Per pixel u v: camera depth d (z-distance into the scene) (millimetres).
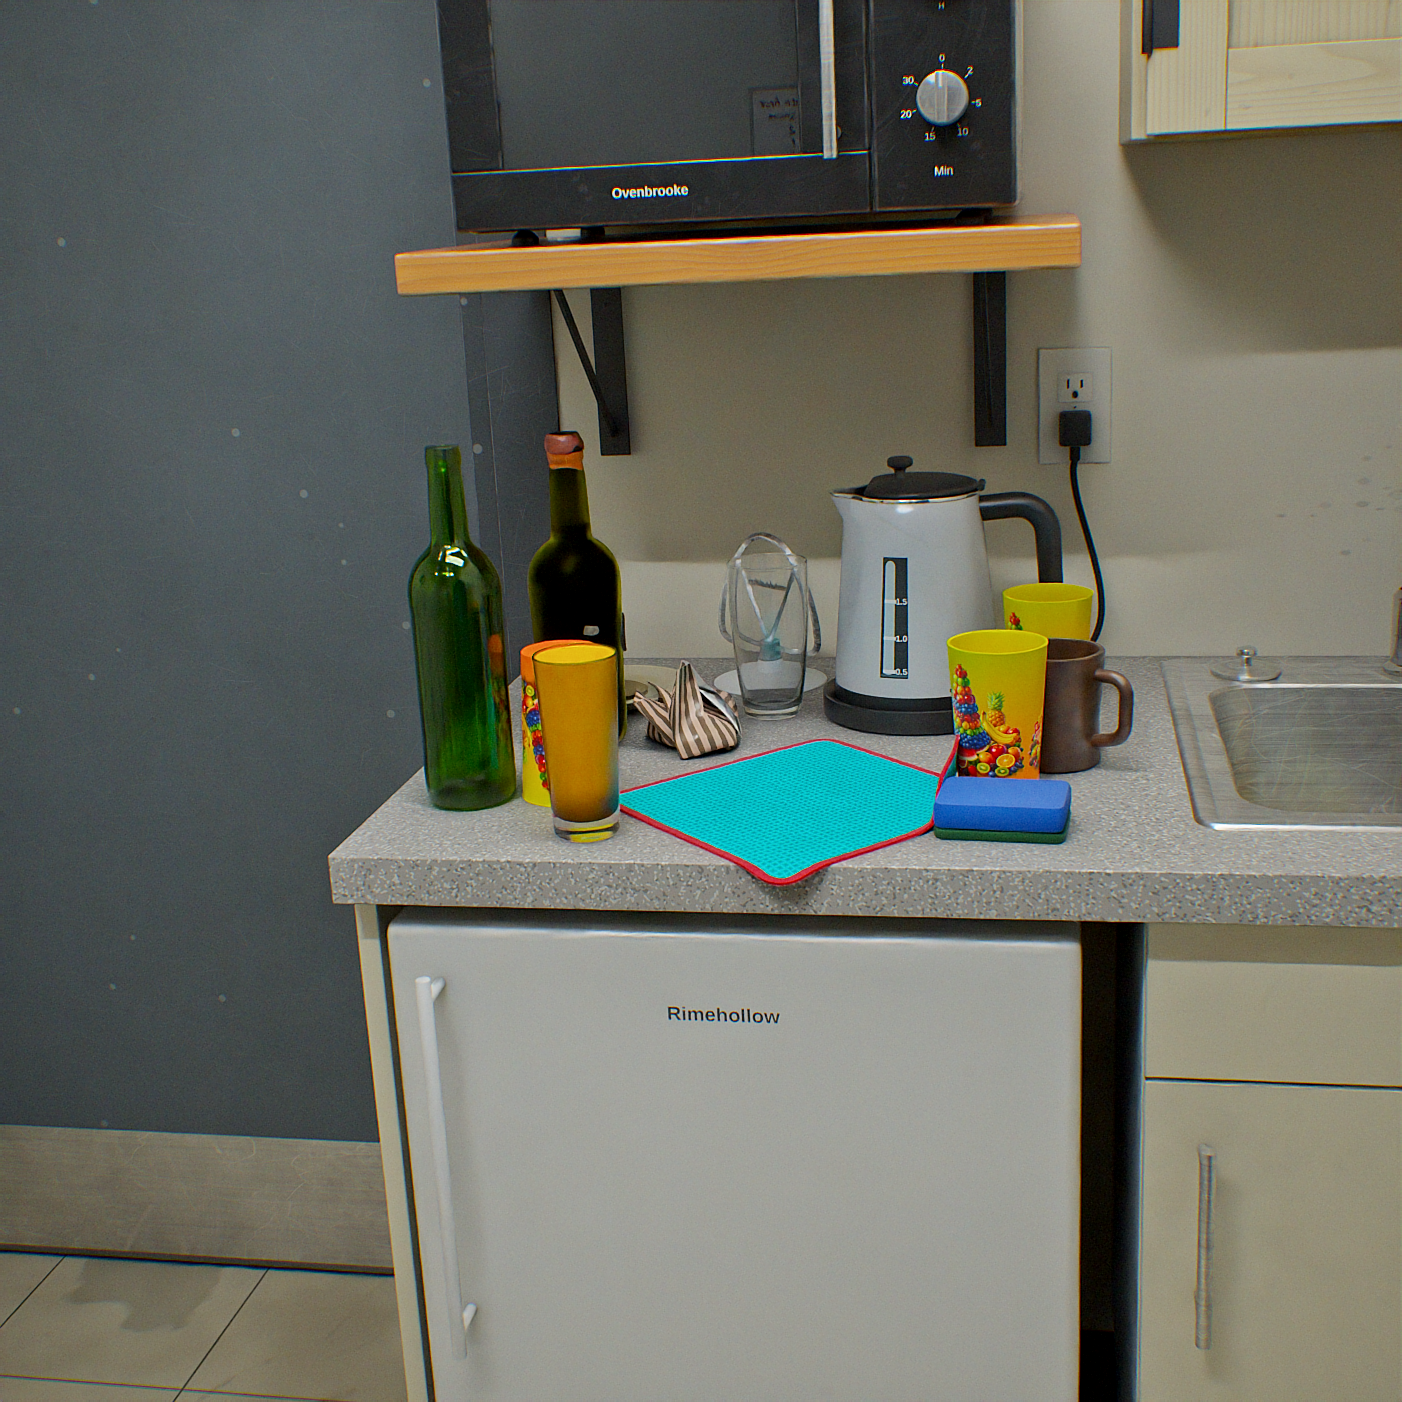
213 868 2349
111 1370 2310
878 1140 1437
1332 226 1756
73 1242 2551
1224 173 1760
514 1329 1547
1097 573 1858
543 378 1928
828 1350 1497
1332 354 1788
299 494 2187
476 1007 1469
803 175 1453
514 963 1452
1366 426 1800
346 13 2022
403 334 2110
